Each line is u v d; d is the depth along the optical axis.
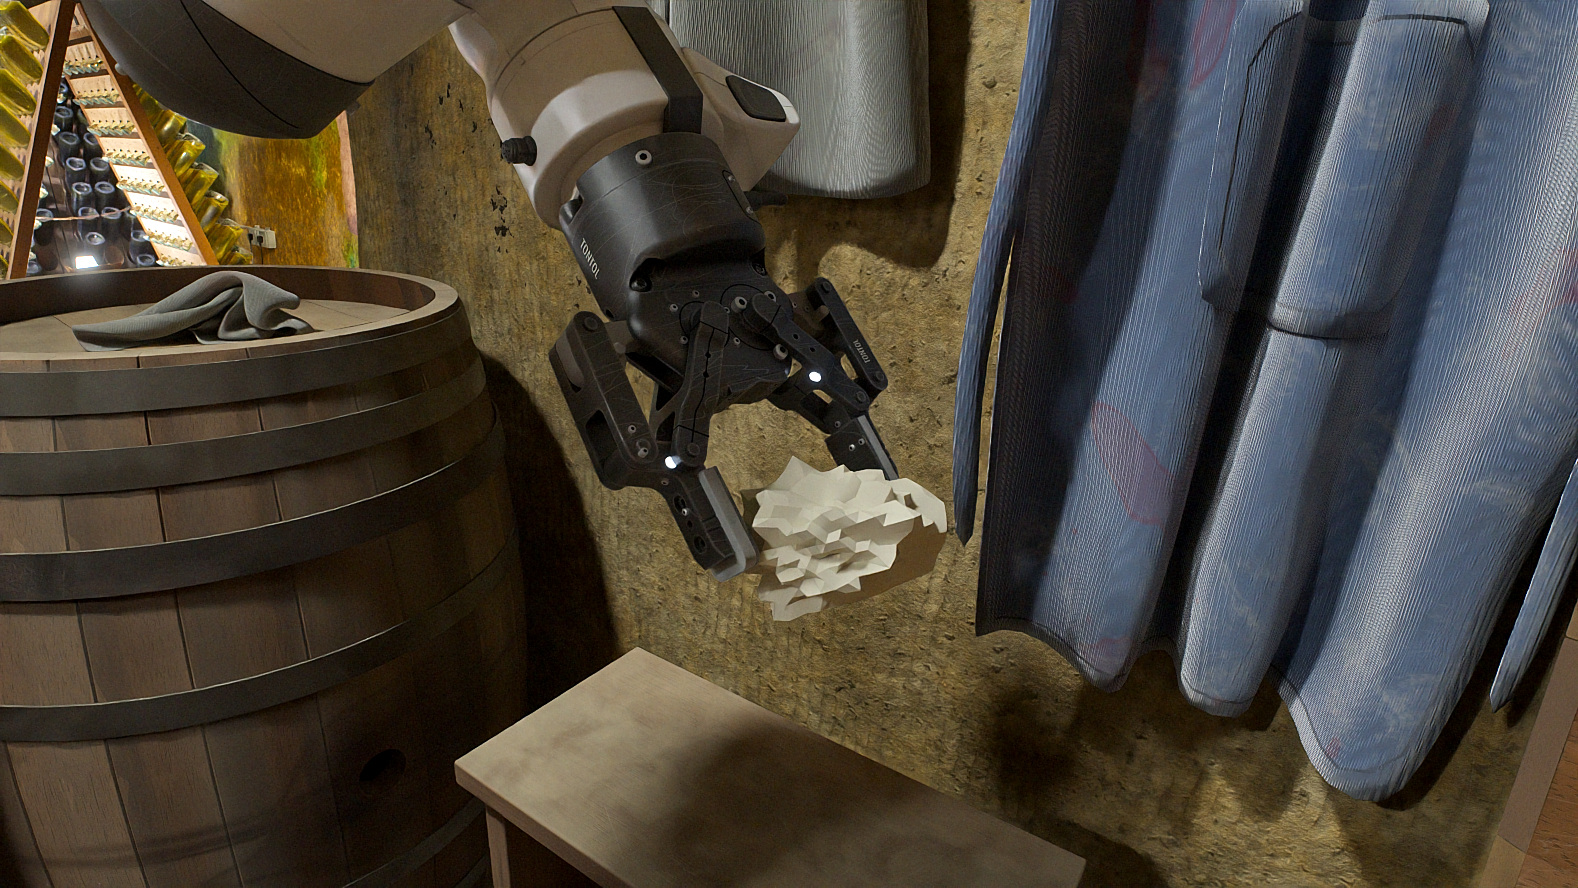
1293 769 0.605
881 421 0.767
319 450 0.698
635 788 0.594
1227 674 0.539
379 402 0.748
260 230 4.347
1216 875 0.661
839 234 0.747
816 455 0.823
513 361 1.104
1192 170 0.467
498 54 0.313
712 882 0.519
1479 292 0.442
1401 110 0.410
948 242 0.683
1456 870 0.549
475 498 0.877
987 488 0.554
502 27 0.307
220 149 4.644
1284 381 0.476
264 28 0.255
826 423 0.353
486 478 0.893
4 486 0.587
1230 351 0.553
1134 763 0.686
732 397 0.312
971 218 0.666
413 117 1.127
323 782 0.746
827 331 0.362
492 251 1.077
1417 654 0.460
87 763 0.643
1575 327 0.371
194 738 0.669
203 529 0.645
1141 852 0.700
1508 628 0.502
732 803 0.586
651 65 0.307
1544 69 0.393
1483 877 0.307
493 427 0.943
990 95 0.632
